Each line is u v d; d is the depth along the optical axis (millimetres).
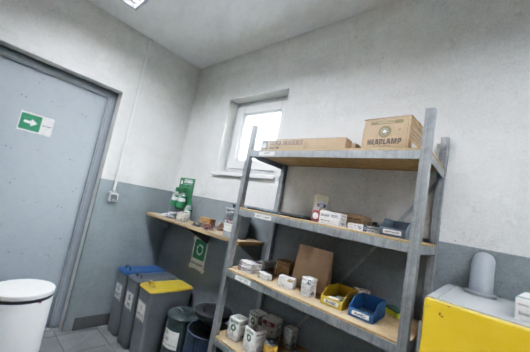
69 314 2270
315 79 1964
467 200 1248
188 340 1733
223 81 2710
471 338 761
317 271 1456
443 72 1424
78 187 2356
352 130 1693
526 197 1123
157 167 2756
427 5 1550
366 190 1560
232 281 2084
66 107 2256
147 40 2600
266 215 1481
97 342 2191
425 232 1330
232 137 2607
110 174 2435
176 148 2899
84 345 2121
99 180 2398
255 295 1916
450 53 1421
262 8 1951
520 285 1083
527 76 1200
